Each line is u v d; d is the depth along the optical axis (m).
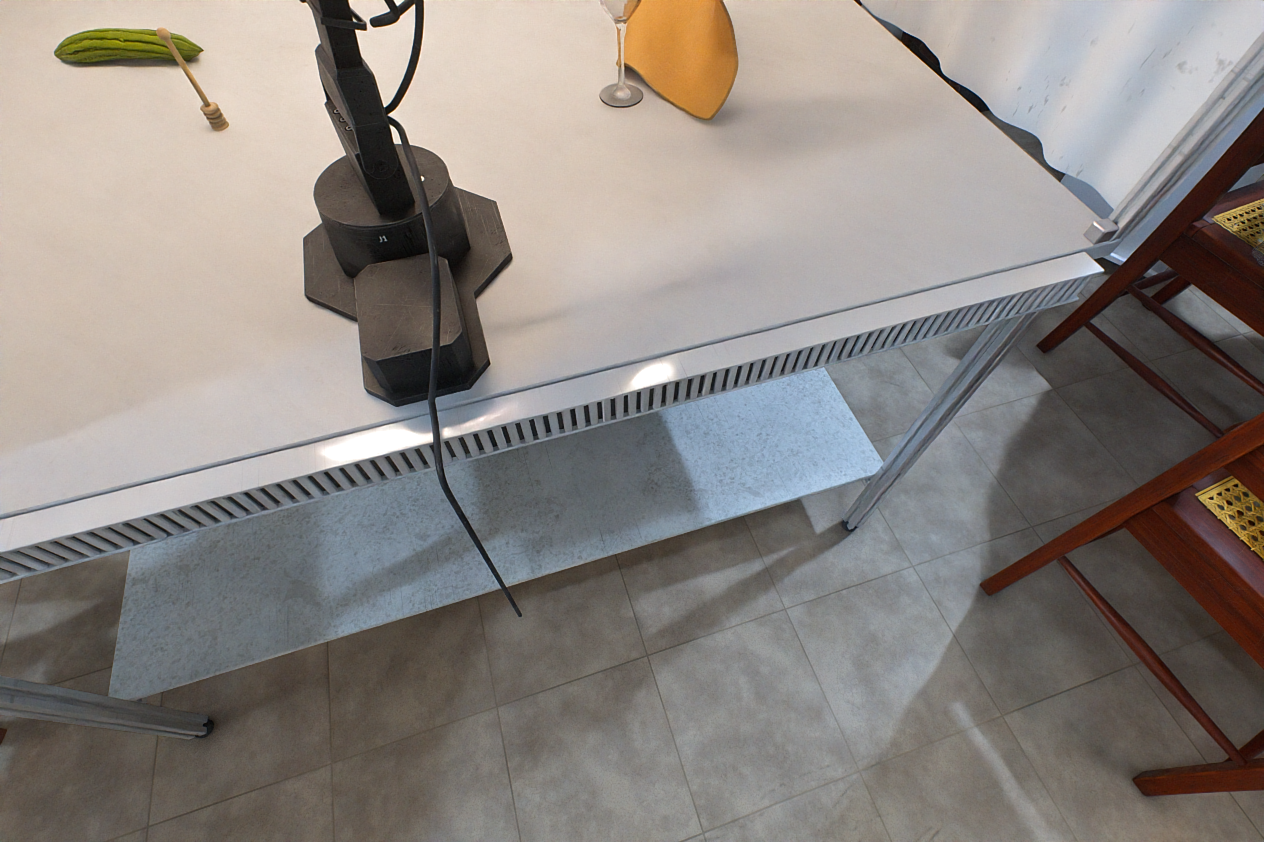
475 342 0.542
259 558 1.054
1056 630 1.210
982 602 1.240
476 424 0.509
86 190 0.674
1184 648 1.192
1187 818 1.040
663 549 1.301
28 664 1.174
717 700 1.137
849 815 1.039
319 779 1.068
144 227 0.641
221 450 0.491
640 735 1.105
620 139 0.731
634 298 0.585
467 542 1.070
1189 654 1.186
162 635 0.983
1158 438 1.457
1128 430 1.469
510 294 0.588
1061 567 1.281
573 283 0.597
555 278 0.600
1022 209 0.659
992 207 0.661
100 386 0.526
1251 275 1.142
